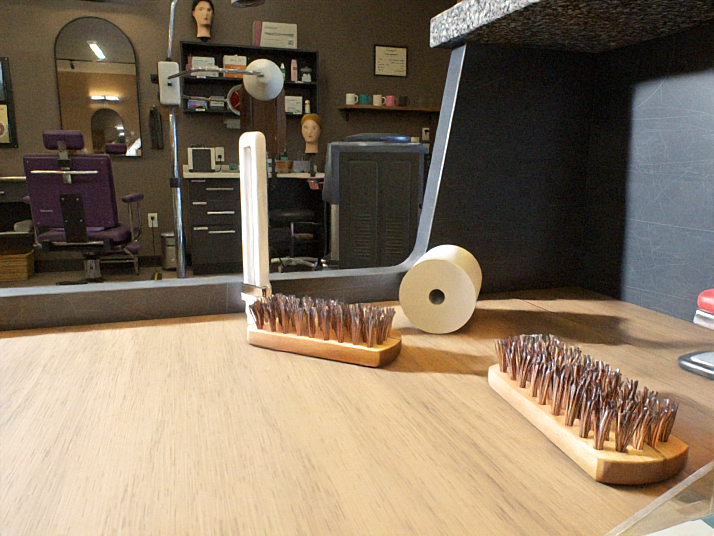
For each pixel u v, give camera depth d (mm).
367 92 4883
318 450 270
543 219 600
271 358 394
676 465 243
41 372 365
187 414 307
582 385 273
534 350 332
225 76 4307
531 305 545
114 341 428
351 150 2001
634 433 246
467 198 566
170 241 4370
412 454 266
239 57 4313
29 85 4071
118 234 3298
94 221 3179
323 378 359
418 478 246
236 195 4214
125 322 478
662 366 384
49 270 4348
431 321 452
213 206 4176
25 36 4005
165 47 4307
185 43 4143
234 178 4185
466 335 450
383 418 304
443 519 218
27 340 429
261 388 342
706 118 466
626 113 548
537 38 519
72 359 389
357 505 227
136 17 4205
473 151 557
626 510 225
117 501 228
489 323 483
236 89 2911
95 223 3184
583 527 214
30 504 226
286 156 4675
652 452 243
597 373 283
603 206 585
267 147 2514
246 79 2123
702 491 238
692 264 486
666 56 500
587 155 602
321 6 4618
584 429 255
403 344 426
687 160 485
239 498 231
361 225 2051
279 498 231
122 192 4410
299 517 219
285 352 407
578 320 495
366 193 2020
